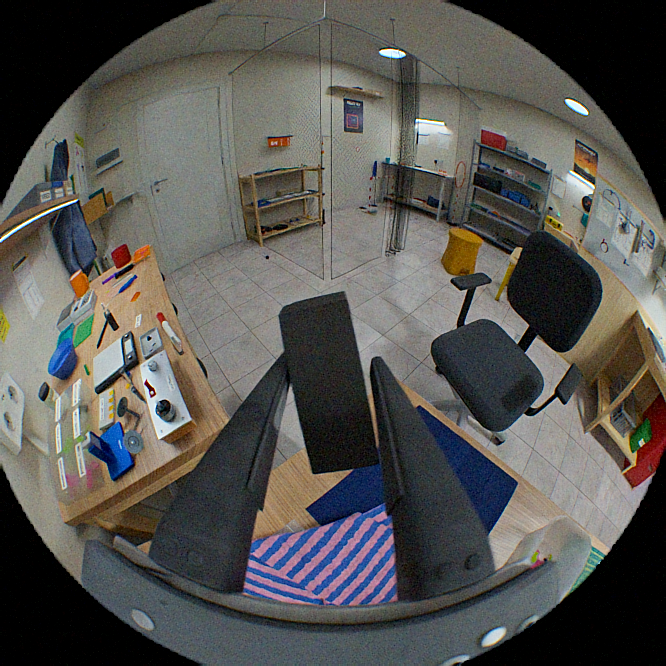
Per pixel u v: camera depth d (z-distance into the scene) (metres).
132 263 0.688
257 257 2.320
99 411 0.269
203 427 0.291
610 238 0.591
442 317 1.666
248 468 0.056
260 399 0.082
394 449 0.064
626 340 0.676
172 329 0.416
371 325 1.603
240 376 1.312
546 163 1.567
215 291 1.914
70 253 0.519
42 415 0.206
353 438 0.092
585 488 0.553
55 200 0.209
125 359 0.348
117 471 0.205
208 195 2.042
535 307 0.725
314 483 0.297
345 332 0.095
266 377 0.095
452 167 2.860
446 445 0.327
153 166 1.404
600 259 0.749
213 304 1.786
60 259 0.495
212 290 1.928
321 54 1.342
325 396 0.094
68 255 0.514
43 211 0.157
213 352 1.435
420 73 1.630
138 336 0.416
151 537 0.330
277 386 0.091
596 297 0.431
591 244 0.776
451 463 0.303
